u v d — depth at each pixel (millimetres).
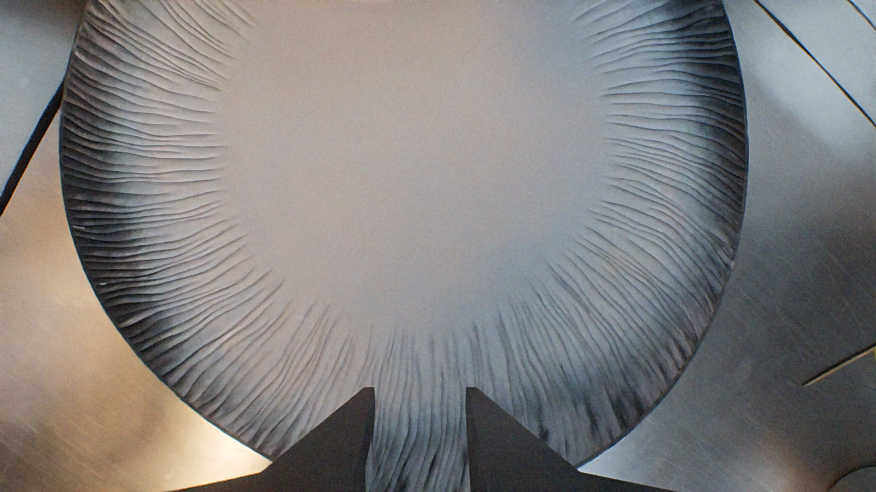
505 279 240
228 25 212
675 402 303
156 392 288
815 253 291
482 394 131
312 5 217
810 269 293
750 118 276
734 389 303
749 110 275
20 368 282
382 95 232
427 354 237
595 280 234
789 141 279
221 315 224
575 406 224
